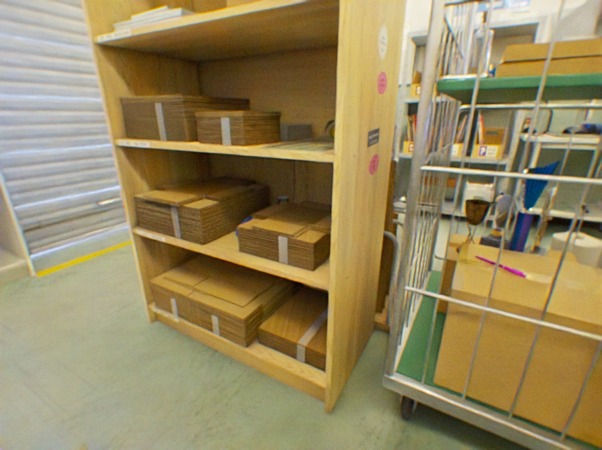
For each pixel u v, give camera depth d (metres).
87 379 1.090
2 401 1.006
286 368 1.010
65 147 2.114
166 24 0.823
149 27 0.857
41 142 1.993
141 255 1.275
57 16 1.969
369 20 0.687
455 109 1.197
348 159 0.724
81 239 2.270
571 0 2.218
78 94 2.131
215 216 1.084
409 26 2.758
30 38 1.874
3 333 1.318
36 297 1.577
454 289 0.732
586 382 0.630
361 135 0.772
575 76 0.514
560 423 0.704
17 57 1.829
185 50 1.108
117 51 1.058
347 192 0.757
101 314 1.444
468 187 2.823
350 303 0.949
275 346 1.080
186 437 0.895
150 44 1.014
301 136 1.099
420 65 2.808
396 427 0.924
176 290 1.215
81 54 2.105
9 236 1.772
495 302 0.696
